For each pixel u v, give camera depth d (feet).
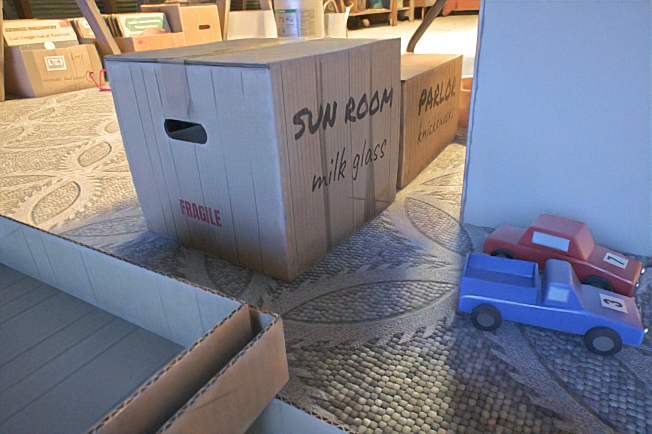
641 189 1.837
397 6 20.378
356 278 1.889
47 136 4.398
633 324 1.383
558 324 1.467
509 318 1.528
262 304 1.755
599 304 1.451
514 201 2.117
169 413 0.740
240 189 1.805
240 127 1.662
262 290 1.843
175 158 1.976
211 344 0.800
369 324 1.617
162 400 0.720
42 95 6.590
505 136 2.018
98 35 7.483
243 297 1.805
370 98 2.060
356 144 2.051
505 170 2.079
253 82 1.548
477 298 1.545
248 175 1.743
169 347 1.059
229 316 0.840
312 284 1.865
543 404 1.270
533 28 1.798
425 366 1.420
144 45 7.862
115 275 1.092
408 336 1.550
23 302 1.256
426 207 2.496
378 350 1.495
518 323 1.584
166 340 1.083
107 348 1.067
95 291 1.187
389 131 2.307
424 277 1.872
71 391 0.951
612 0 1.641
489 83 1.962
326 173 1.894
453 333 1.553
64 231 2.440
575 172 1.934
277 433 0.992
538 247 1.782
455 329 1.571
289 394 1.345
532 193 2.060
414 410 1.271
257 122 1.607
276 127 1.580
